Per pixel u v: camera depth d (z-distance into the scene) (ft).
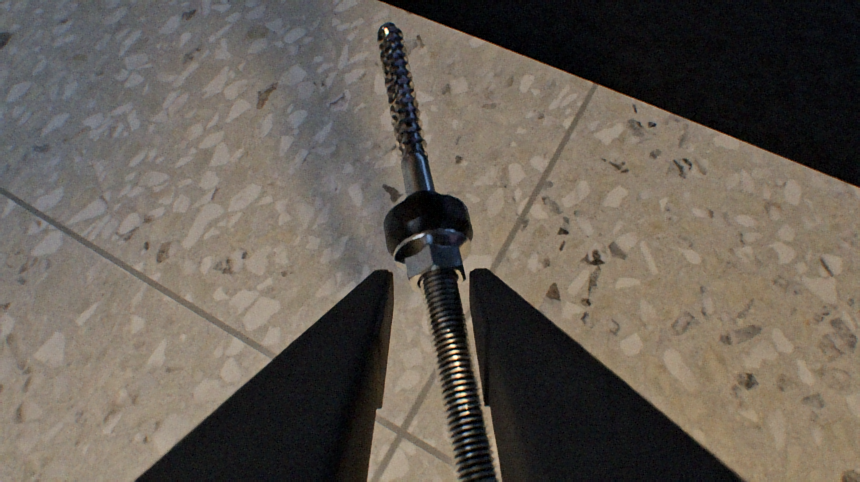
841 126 4.410
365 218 1.109
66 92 1.281
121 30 1.359
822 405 0.924
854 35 4.808
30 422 0.963
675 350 0.974
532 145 1.167
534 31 4.955
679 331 0.988
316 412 0.256
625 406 0.258
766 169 1.121
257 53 1.307
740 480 0.205
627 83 4.669
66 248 1.107
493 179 1.135
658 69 4.721
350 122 1.210
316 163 1.168
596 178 1.127
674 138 1.161
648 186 1.115
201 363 0.997
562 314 1.010
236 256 1.084
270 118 1.223
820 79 4.616
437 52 1.285
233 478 0.208
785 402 0.929
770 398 0.933
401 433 0.933
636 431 0.237
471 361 0.435
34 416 0.967
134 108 1.252
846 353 0.959
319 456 0.224
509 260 1.058
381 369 0.372
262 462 0.218
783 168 1.120
